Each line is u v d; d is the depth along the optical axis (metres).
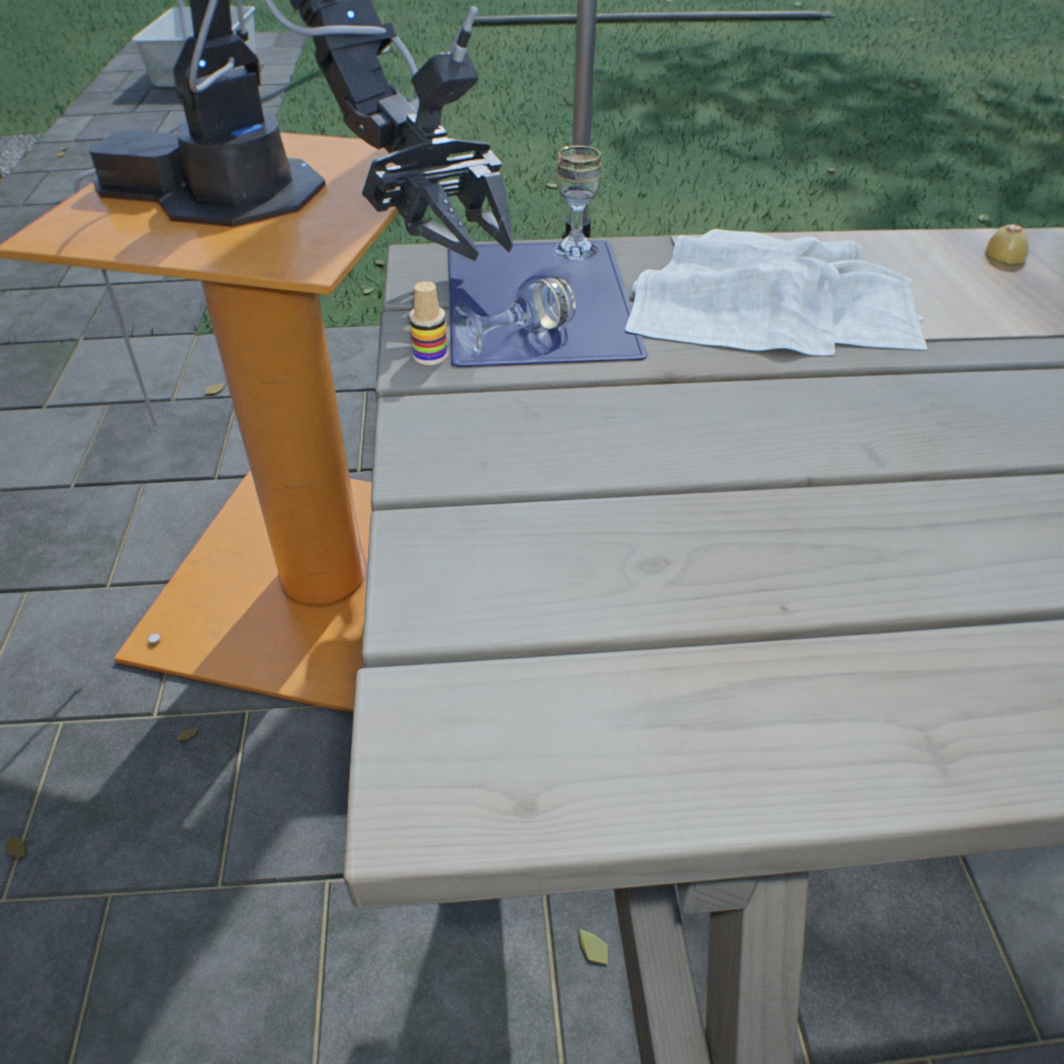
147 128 3.398
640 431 0.739
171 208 1.088
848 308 0.865
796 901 0.596
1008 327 0.863
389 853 0.469
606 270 0.940
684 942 0.770
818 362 0.818
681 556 0.632
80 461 1.901
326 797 1.321
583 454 0.717
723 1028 0.662
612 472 0.700
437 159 0.863
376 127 0.848
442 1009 1.106
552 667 0.560
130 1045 1.067
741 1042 0.625
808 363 0.816
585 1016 1.101
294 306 1.205
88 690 1.459
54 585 1.631
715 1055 0.691
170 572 1.657
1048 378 0.803
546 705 0.539
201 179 1.077
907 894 1.213
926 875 1.233
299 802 1.315
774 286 0.841
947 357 0.827
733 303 0.861
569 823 0.483
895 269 0.949
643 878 0.487
